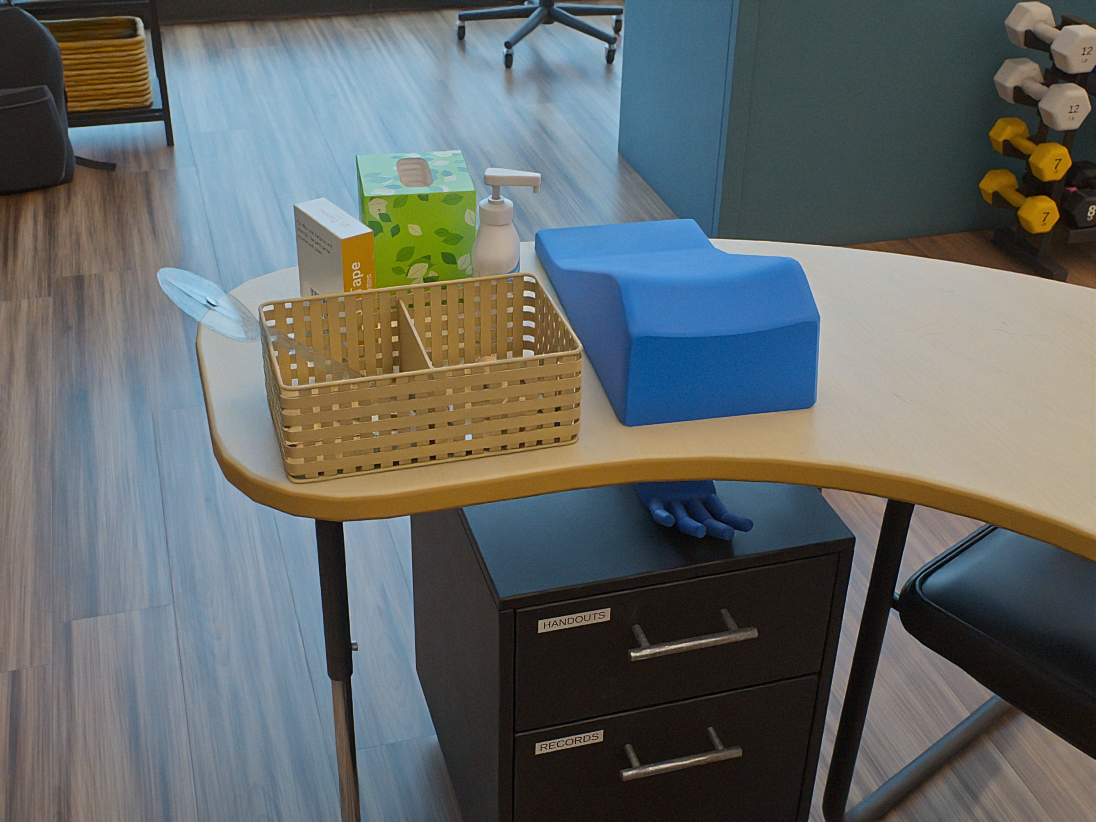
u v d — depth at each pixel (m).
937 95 3.232
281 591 2.225
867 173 3.286
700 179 3.315
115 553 2.297
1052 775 1.928
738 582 1.444
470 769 1.650
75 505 2.407
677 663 1.479
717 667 1.500
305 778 1.892
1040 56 3.259
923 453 1.250
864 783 1.908
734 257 1.409
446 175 1.439
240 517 2.389
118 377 2.773
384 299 1.297
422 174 1.487
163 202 3.499
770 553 1.436
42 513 2.386
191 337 2.917
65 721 1.972
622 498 1.510
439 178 1.432
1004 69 3.138
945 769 1.933
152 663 2.077
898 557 1.558
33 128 3.427
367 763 1.917
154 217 3.422
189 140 3.858
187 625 2.150
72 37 3.837
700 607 1.447
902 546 1.551
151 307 3.026
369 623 2.164
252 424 1.265
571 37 4.739
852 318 1.466
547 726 1.476
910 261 1.587
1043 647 1.461
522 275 1.325
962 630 1.501
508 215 1.351
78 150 3.778
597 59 4.545
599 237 1.558
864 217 3.348
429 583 1.758
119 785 1.874
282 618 2.169
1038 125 3.358
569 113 4.110
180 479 2.480
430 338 1.334
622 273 1.274
